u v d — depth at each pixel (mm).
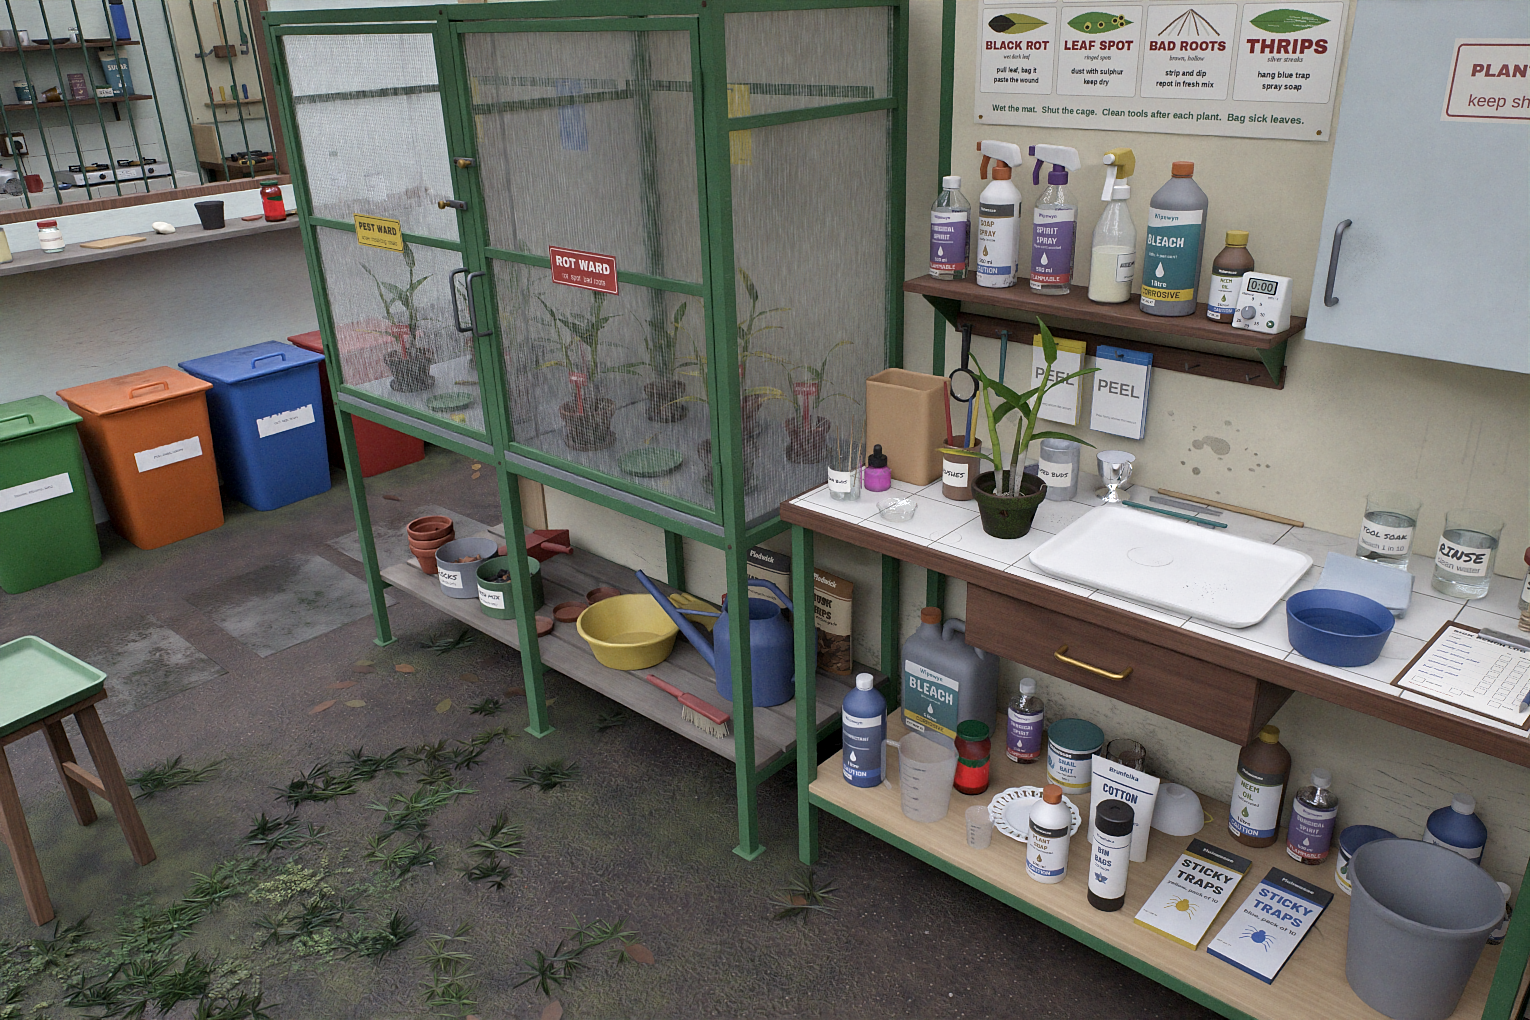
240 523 4335
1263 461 2044
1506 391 1758
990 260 2149
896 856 2556
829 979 2242
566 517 3636
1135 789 2154
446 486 4608
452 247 2575
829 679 2818
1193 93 1919
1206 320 1917
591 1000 2212
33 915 2428
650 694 2781
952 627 2495
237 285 4540
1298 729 2222
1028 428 1961
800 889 2466
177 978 2292
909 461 2246
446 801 2778
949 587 2689
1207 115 1916
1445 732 1508
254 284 4589
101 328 4215
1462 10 1477
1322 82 1786
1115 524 2054
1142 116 1987
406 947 2351
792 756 2597
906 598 2789
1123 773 2167
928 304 2473
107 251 3911
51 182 6847
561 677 3275
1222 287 1877
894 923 2372
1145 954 1993
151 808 2788
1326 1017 1858
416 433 2945
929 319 2484
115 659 3437
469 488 4582
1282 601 1790
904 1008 2173
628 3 1992
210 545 4164
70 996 2257
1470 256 1560
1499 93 1479
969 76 2180
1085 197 2106
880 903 2425
